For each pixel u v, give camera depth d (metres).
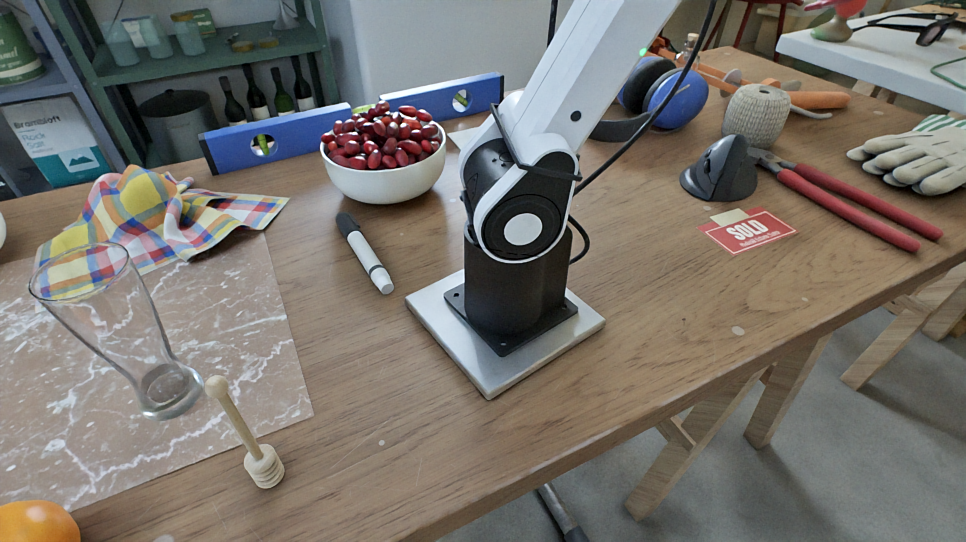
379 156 0.527
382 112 0.586
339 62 1.993
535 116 0.310
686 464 0.899
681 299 0.464
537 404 0.381
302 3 2.015
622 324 0.442
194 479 0.339
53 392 0.393
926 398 1.224
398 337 0.434
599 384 0.394
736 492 1.056
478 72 1.891
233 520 0.318
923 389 1.244
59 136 1.711
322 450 0.355
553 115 0.300
